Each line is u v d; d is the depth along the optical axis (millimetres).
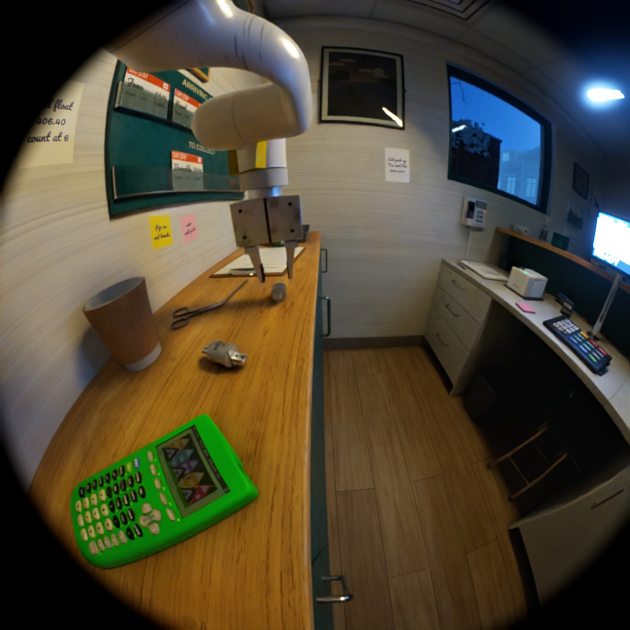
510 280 866
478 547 399
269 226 293
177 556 52
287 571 65
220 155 511
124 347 176
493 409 943
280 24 354
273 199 272
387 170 995
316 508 198
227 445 131
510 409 1040
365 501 700
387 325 1563
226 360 217
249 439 155
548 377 495
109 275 216
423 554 444
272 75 81
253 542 80
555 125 602
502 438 875
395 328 1583
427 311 1518
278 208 281
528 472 638
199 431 135
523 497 529
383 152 938
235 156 236
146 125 181
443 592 256
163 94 169
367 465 862
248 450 146
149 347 213
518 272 802
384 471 829
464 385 1179
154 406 164
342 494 734
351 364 1501
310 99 135
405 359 1542
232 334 290
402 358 1553
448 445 913
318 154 935
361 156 951
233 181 250
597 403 472
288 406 191
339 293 1402
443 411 1115
